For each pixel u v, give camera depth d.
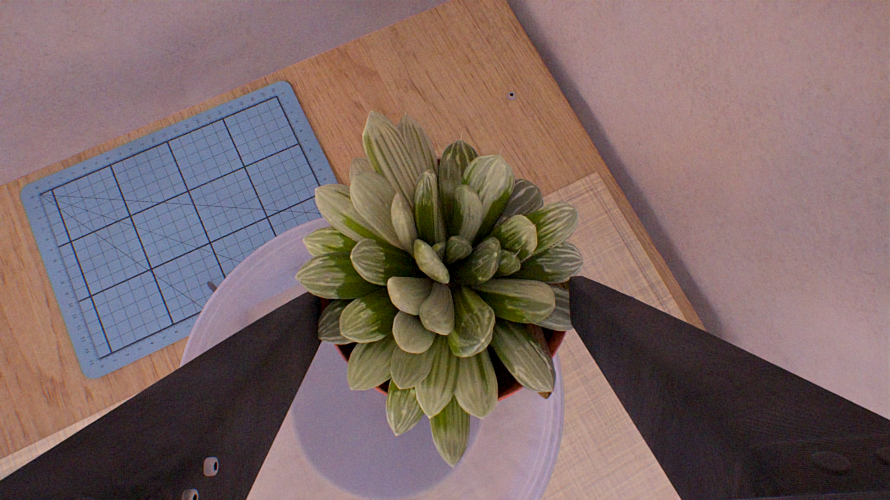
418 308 0.167
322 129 0.522
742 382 0.102
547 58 0.588
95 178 0.495
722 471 0.087
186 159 0.504
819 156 0.334
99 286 0.473
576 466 0.461
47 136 0.616
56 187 0.492
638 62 0.453
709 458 0.091
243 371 0.120
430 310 0.166
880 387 0.369
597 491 0.457
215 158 0.506
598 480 0.459
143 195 0.494
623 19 0.446
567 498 0.454
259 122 0.517
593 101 0.542
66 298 0.469
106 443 0.092
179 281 0.478
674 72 0.419
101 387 0.456
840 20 0.286
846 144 0.314
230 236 0.490
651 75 0.445
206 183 0.500
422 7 0.728
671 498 0.459
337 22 0.677
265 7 0.600
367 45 0.545
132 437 0.094
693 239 0.492
